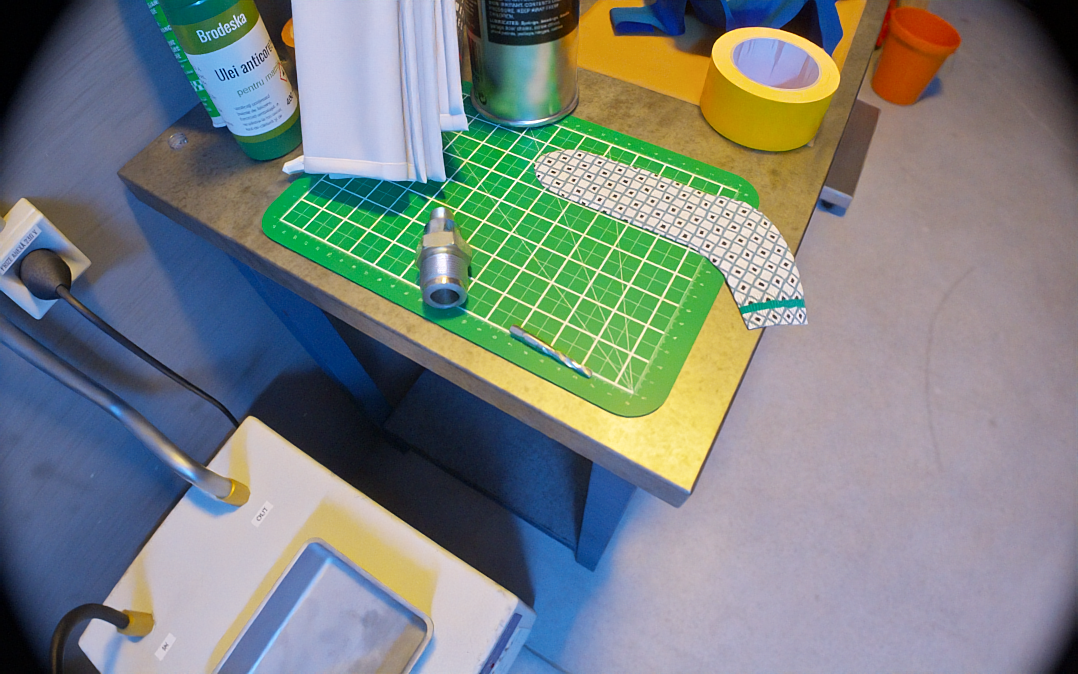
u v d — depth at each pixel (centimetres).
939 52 154.5
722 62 42.3
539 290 37.3
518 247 39.2
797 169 43.0
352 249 39.5
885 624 99.6
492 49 39.9
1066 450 115.0
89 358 51.8
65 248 40.5
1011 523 107.7
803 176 42.6
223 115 41.1
